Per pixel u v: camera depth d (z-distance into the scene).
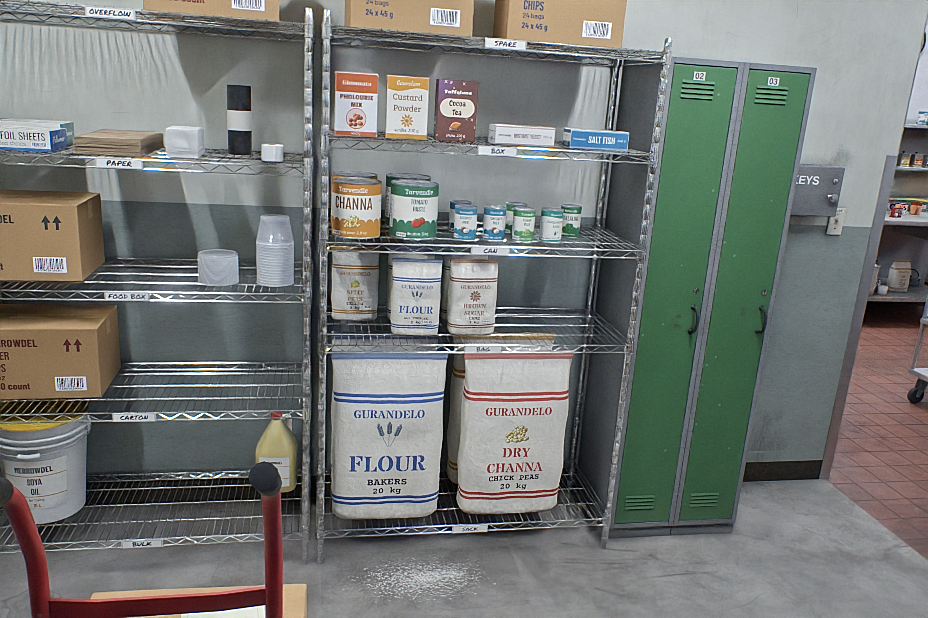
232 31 2.584
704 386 2.843
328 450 3.077
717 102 2.543
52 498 2.566
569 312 3.099
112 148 2.222
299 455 3.060
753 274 2.748
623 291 2.823
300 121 2.705
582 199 2.975
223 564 2.657
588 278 3.072
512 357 2.725
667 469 2.916
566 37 2.411
